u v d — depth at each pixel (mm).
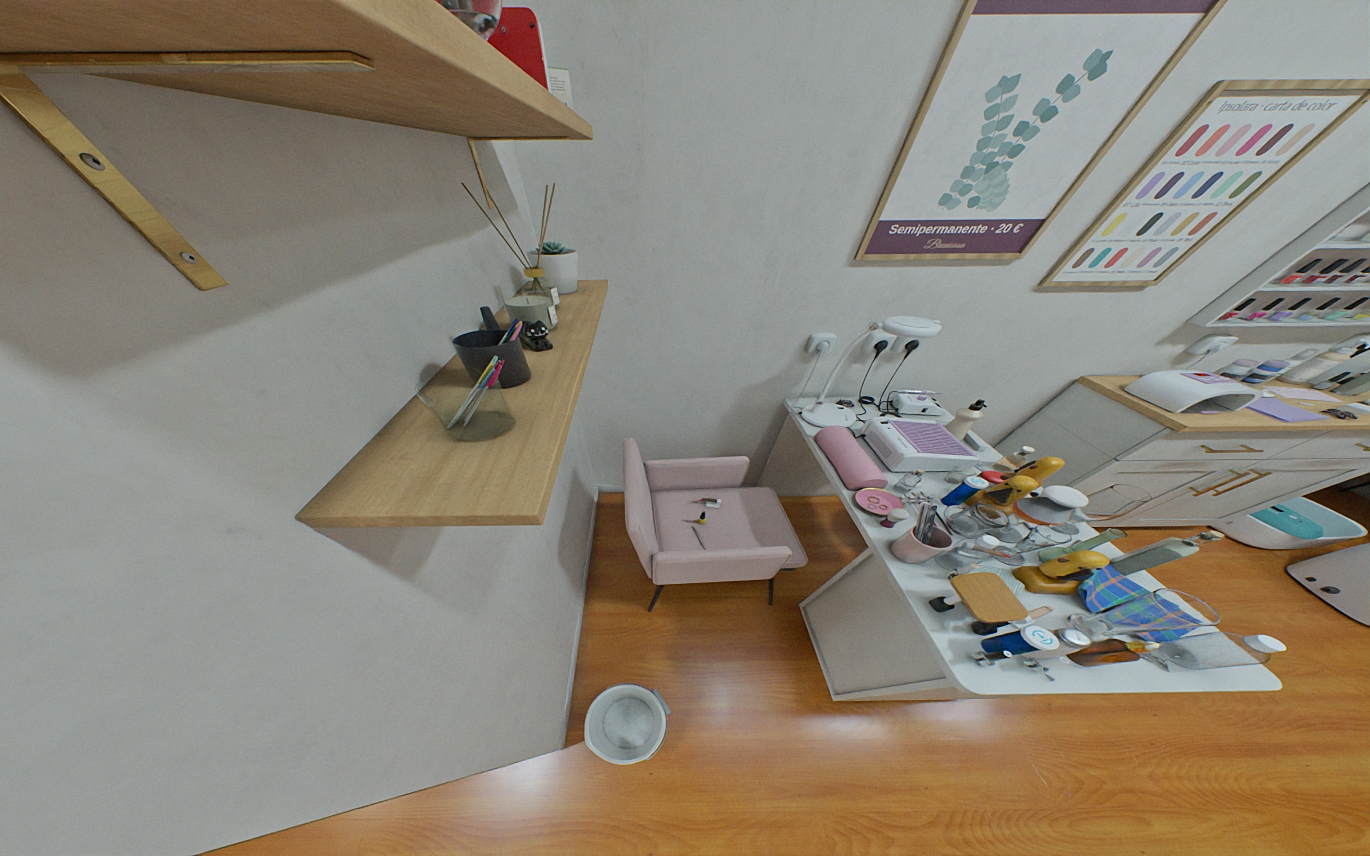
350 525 298
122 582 193
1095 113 761
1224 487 1411
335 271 330
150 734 202
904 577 789
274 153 277
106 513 188
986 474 967
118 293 194
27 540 164
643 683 1248
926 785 1039
